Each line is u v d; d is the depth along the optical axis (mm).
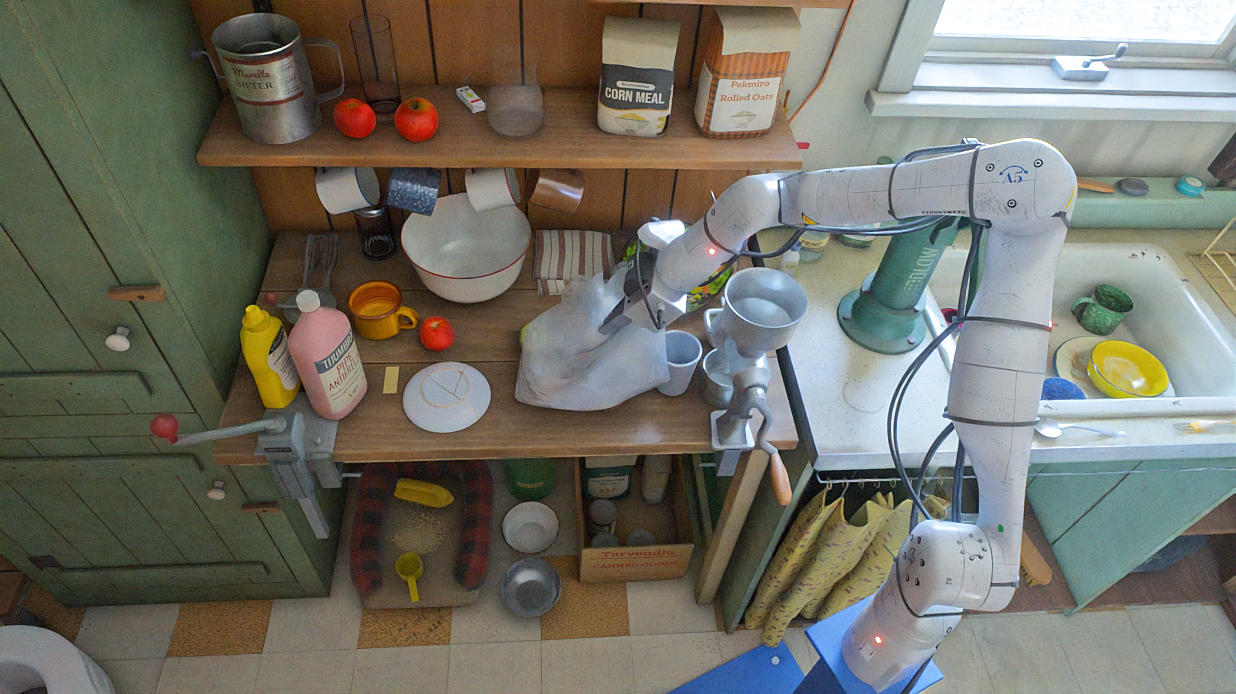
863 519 1400
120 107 1032
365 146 1253
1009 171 791
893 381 1420
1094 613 2107
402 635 1956
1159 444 1363
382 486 2093
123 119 1039
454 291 1419
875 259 1634
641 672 1934
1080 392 1528
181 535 1706
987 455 831
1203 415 1413
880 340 1464
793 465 1449
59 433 1392
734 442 1317
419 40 1325
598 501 2109
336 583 2032
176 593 1926
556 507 2216
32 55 860
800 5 1093
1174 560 2074
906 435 1343
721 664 1959
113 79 1015
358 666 1901
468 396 1332
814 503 1442
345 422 1312
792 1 1088
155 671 1863
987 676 1979
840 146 1556
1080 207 1694
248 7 1260
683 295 1139
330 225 1617
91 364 1258
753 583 1767
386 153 1244
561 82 1404
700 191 1619
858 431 1342
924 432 1349
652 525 2193
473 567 1968
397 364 1399
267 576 1889
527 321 1487
